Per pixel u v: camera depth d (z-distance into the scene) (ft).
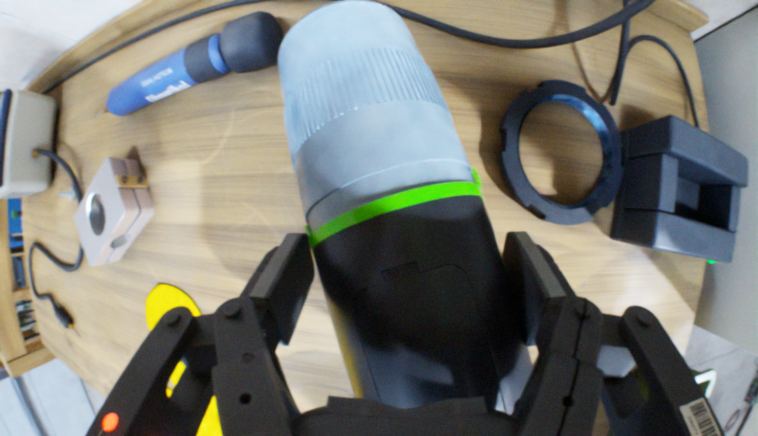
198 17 0.644
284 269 0.276
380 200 0.254
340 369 0.659
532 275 0.253
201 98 0.655
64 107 0.748
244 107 0.642
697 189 0.492
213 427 0.712
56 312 0.765
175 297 0.693
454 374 0.221
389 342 0.237
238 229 0.663
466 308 0.237
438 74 0.592
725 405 3.000
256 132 0.643
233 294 0.677
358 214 0.258
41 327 0.899
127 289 0.732
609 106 0.550
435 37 0.586
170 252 0.694
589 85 0.552
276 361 0.244
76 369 0.853
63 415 3.761
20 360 0.732
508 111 0.544
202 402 0.197
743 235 0.431
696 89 0.500
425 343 0.229
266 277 0.263
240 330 0.200
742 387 2.902
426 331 0.230
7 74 0.510
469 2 0.569
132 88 0.564
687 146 0.362
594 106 0.519
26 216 0.848
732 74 0.403
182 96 0.662
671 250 0.405
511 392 0.227
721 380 3.034
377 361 0.242
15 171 0.534
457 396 0.217
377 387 0.242
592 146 0.563
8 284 0.759
